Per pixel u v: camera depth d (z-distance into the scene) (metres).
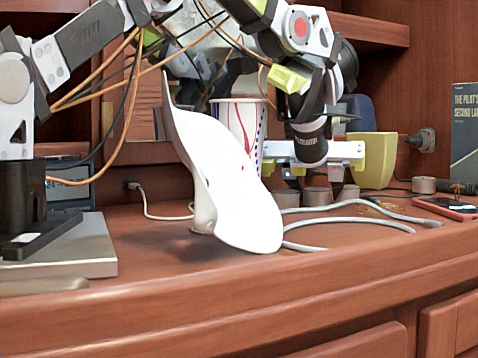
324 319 0.384
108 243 0.475
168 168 0.842
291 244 0.516
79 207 0.689
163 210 0.750
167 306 0.323
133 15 0.520
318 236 0.576
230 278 0.345
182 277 0.331
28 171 0.473
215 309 0.340
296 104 0.664
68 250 0.446
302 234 0.587
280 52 0.643
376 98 1.221
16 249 0.406
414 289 0.435
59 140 0.996
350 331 0.419
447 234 0.460
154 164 0.837
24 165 0.464
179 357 0.325
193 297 0.331
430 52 1.050
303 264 0.375
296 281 0.372
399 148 1.108
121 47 0.514
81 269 0.414
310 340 0.398
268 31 0.640
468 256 0.477
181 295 0.327
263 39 0.655
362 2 1.246
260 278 0.356
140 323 0.314
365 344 0.402
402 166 1.117
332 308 0.387
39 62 0.470
